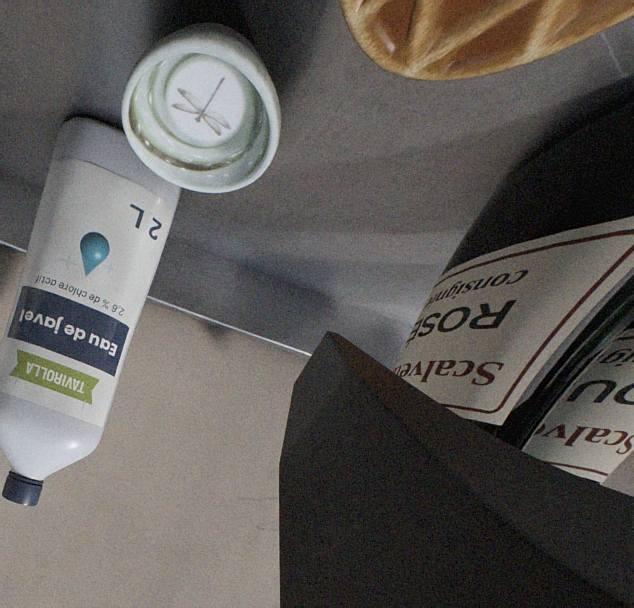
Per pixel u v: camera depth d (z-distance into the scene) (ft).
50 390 1.103
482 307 0.841
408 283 1.274
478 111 0.836
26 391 1.100
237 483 1.624
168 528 1.642
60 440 1.136
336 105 0.845
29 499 1.231
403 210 1.023
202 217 1.266
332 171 0.966
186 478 1.617
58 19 0.881
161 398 1.574
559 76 0.806
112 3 0.823
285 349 1.528
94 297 1.082
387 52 0.633
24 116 1.121
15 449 1.167
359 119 0.858
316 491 0.170
